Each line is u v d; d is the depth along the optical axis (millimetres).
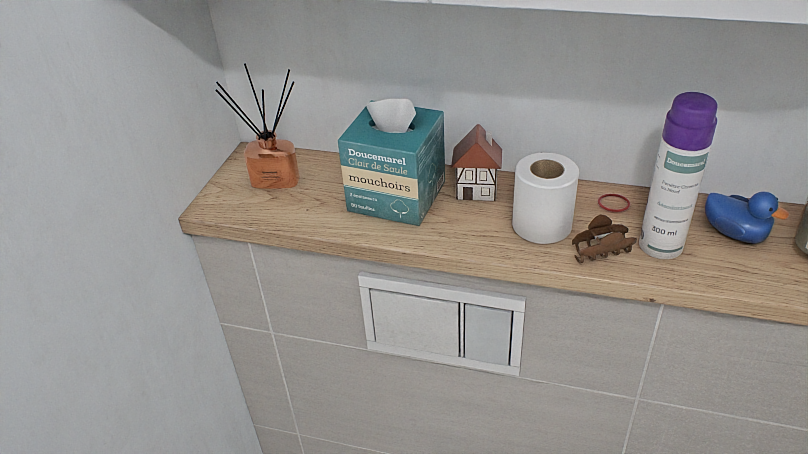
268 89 1113
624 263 912
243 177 1110
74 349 857
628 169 1030
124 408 974
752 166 974
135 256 952
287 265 1065
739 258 908
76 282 845
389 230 989
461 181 1013
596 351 1004
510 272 926
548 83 977
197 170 1077
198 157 1075
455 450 1265
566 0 677
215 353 1211
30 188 755
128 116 899
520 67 973
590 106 982
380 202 991
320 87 1084
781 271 886
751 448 1047
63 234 813
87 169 838
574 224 978
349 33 1011
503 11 929
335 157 1141
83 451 900
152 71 935
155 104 951
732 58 887
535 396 1106
